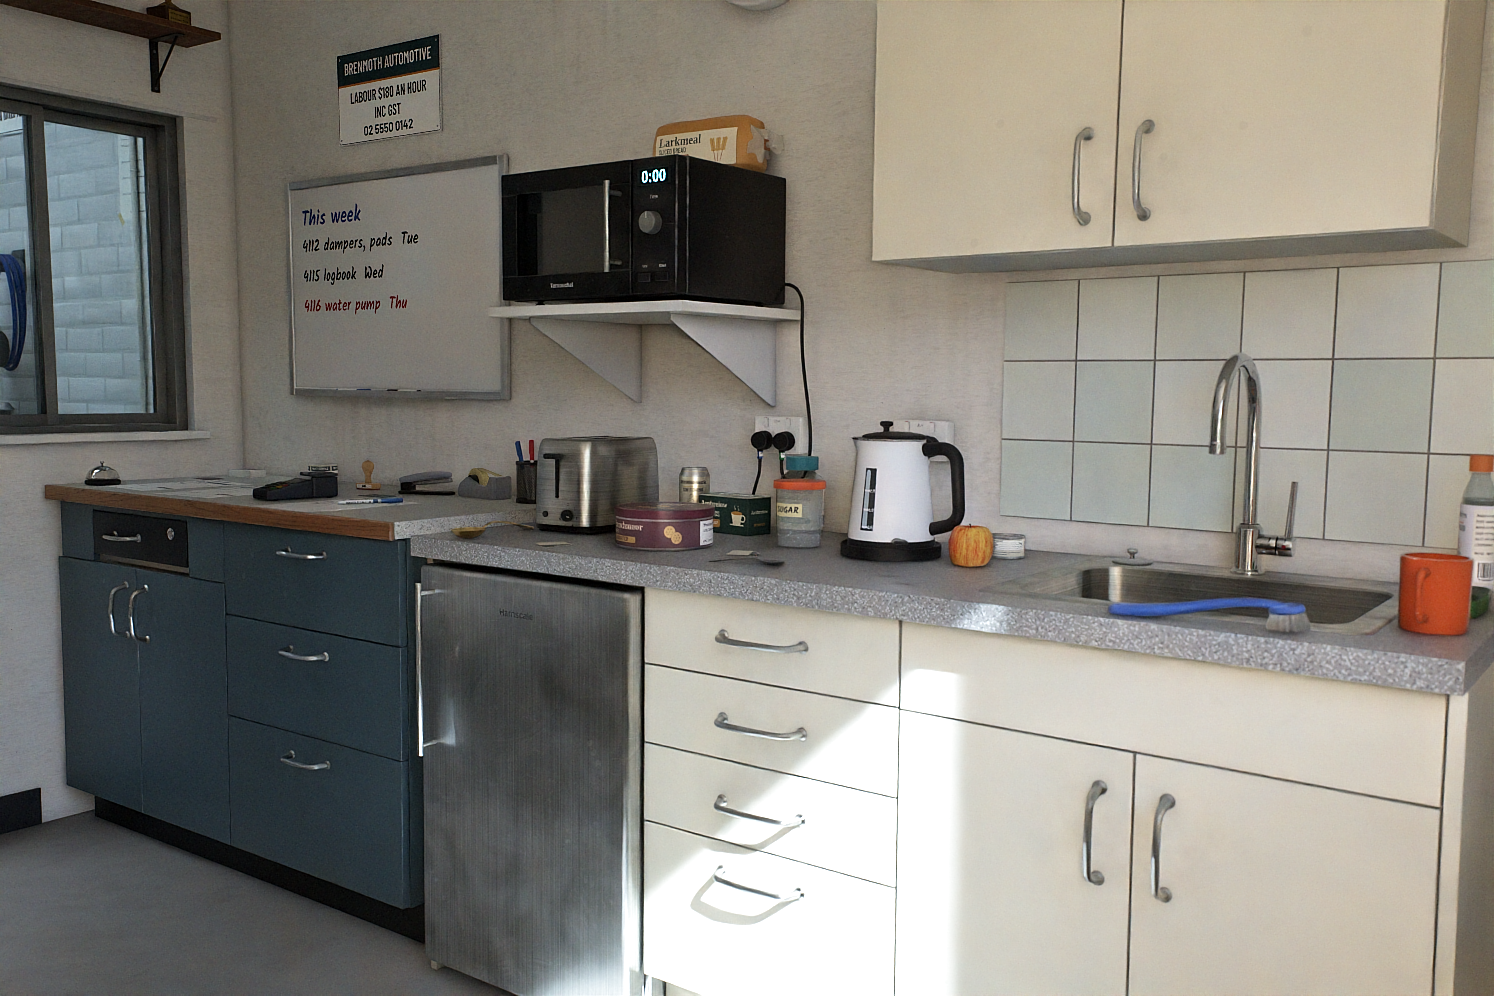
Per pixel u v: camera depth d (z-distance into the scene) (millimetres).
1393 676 1530
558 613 2345
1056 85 2033
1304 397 2135
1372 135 1776
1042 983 1869
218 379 3886
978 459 2499
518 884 2458
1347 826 1610
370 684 2742
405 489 3286
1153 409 2287
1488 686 1659
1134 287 2288
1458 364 2003
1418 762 1558
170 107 3722
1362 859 1603
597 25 2997
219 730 3095
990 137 2104
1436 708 1542
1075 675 1805
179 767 3211
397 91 3417
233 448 3939
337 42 3556
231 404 3924
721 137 2635
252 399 3915
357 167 3545
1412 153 1749
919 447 2285
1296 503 2153
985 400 2481
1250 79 1863
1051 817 1842
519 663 2415
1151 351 2278
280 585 2910
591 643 2301
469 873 2539
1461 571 1628
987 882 1910
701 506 2449
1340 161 1801
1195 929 1732
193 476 3842
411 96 3386
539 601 2372
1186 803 1726
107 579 3354
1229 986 1711
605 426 3071
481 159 3232
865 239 2614
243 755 3042
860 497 2299
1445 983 1560
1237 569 2135
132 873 3201
